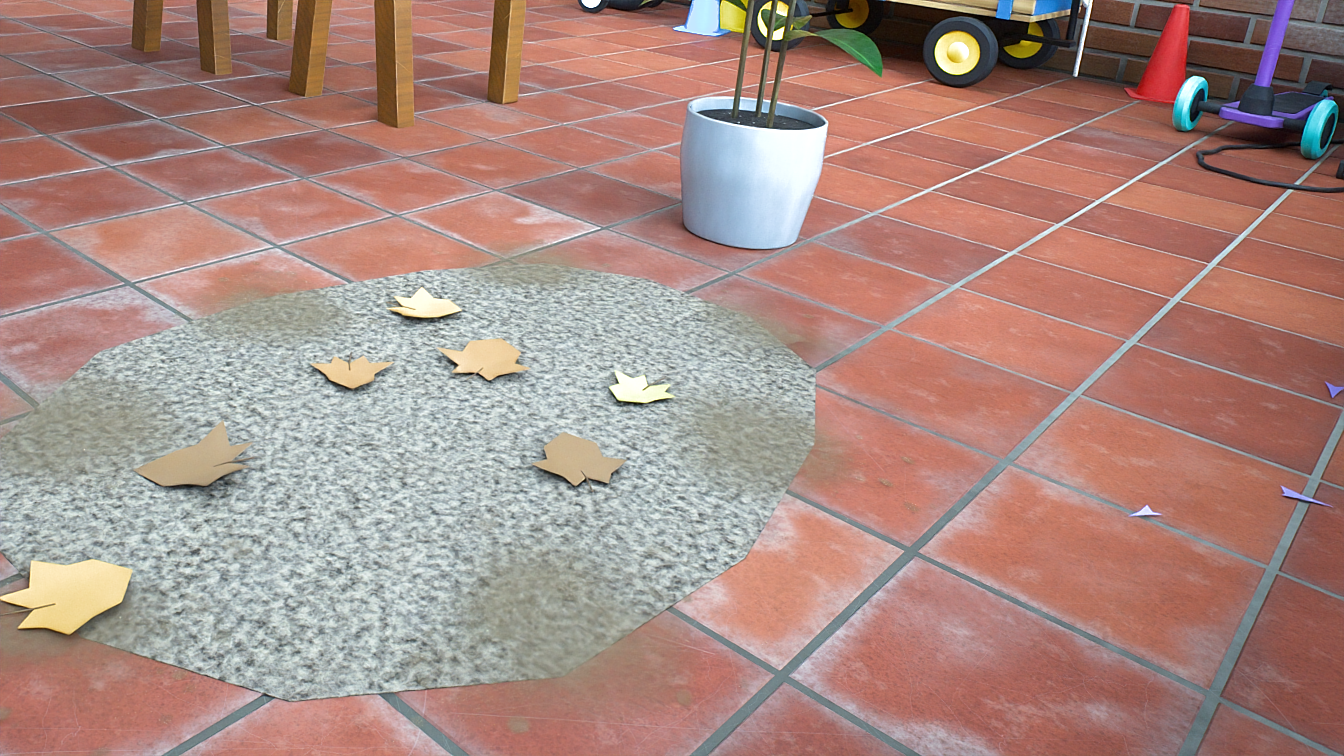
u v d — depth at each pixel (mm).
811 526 882
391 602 759
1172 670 749
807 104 2393
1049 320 1324
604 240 1484
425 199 1598
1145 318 1351
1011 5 2610
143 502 849
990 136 2223
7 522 814
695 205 1507
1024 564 853
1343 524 938
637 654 728
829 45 3178
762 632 757
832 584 813
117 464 896
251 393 1022
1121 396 1142
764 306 1305
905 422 1060
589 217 1571
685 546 843
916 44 3256
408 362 1103
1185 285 1474
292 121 1962
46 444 915
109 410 974
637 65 2685
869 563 840
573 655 720
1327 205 1901
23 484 861
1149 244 1629
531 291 1297
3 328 1115
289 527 832
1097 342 1271
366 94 2199
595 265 1394
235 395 1016
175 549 798
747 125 1489
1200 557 878
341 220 1489
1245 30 2700
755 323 1251
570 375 1100
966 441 1030
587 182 1732
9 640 698
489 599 768
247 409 994
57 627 704
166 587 758
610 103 2272
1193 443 1056
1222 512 943
